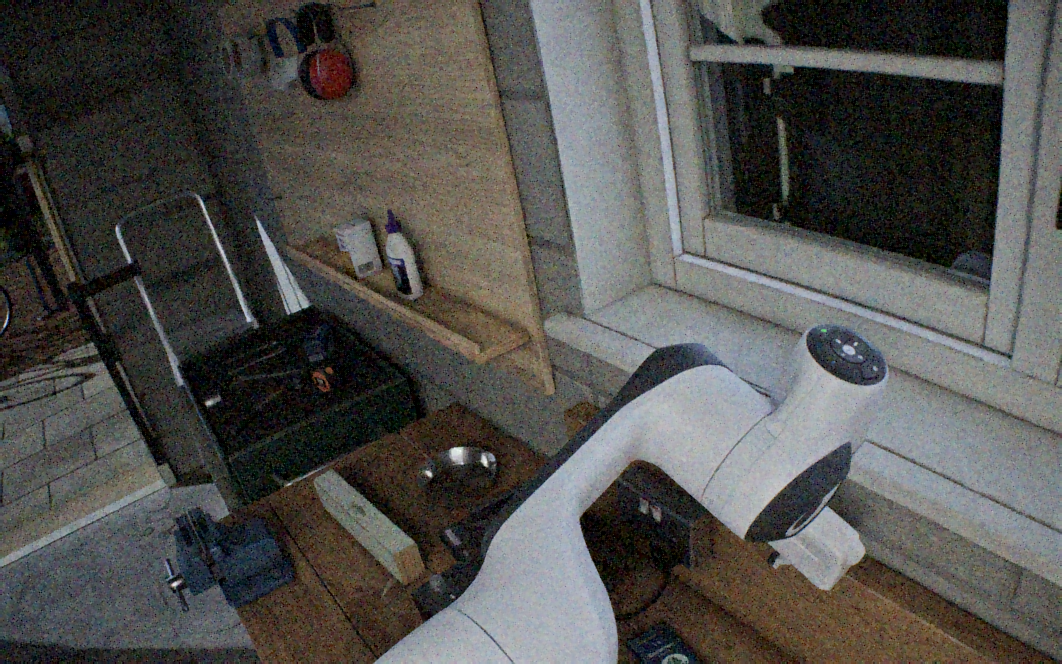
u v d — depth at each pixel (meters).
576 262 1.040
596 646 0.416
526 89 0.946
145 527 3.060
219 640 2.385
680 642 0.942
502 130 1.020
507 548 0.467
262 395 1.831
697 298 1.052
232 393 1.879
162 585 2.696
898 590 0.700
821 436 0.501
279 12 1.500
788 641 0.880
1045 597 0.558
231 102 2.224
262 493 1.642
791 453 0.499
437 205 1.273
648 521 0.982
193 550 1.161
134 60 2.640
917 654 0.677
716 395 0.538
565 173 0.978
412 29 1.074
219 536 1.189
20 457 3.931
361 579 1.211
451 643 0.408
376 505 1.378
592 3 0.905
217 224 3.072
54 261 8.476
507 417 1.465
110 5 2.503
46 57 2.450
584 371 1.141
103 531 3.095
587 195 1.010
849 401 0.498
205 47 2.235
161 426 3.242
